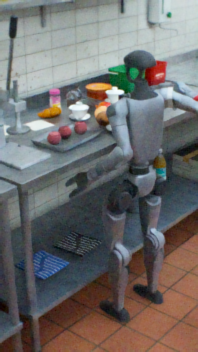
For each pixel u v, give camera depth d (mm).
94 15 3267
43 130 2724
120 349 2600
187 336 2674
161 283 3094
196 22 4169
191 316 2817
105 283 3105
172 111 2981
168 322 2778
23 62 2933
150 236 2788
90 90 3153
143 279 3134
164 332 2707
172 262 3290
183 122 4385
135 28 3604
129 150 2339
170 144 4314
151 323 2774
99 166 2435
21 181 2174
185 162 3850
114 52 3501
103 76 3445
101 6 3293
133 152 2458
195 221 3747
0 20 2738
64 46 3141
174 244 3478
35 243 3022
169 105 2522
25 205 2241
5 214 2163
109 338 2675
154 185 2618
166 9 3652
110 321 2796
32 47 2954
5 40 2798
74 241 3018
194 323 2764
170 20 3893
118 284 2710
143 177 2546
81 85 3308
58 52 3116
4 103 2300
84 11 3191
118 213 2600
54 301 2542
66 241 3015
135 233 3107
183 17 4013
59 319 2815
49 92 3114
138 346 2617
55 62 3119
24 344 2639
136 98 2381
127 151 2333
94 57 3365
